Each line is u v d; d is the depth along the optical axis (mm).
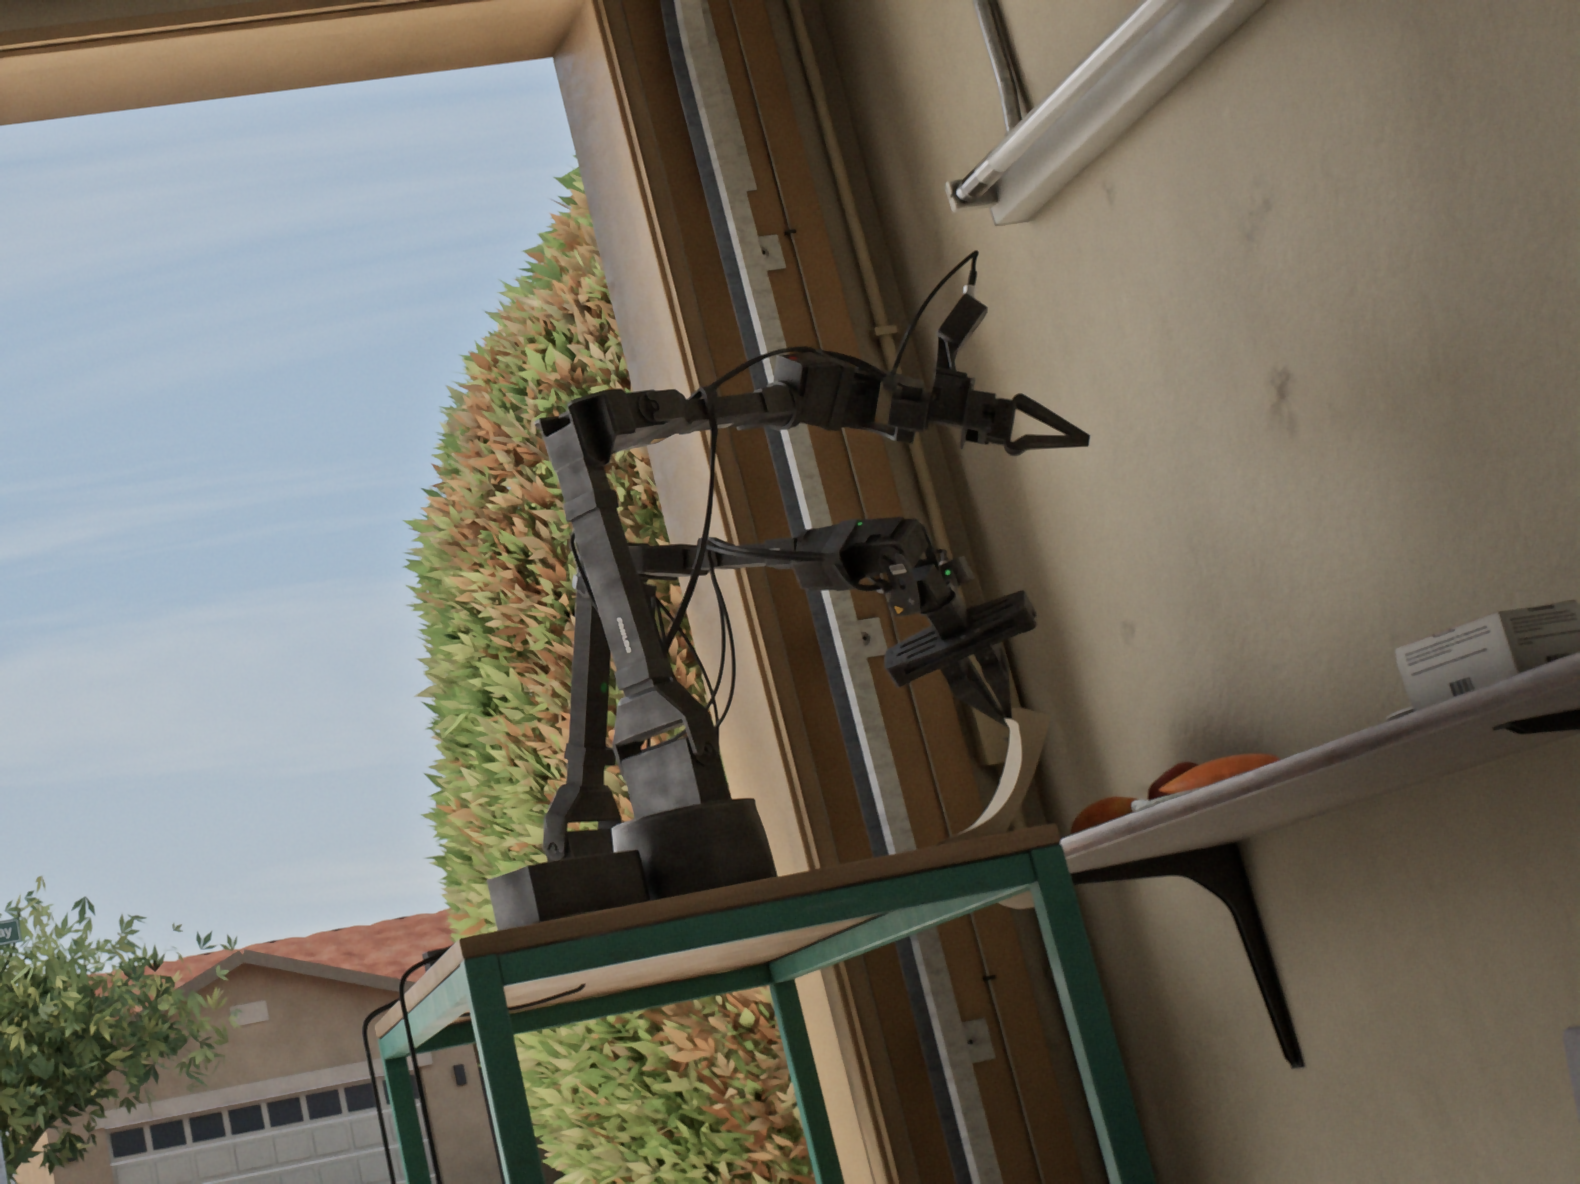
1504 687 1734
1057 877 2064
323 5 3271
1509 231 2111
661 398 2394
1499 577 2183
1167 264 2625
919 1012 2916
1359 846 2436
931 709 3060
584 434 2368
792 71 3326
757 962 3000
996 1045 2944
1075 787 2970
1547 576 2124
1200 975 2754
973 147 2998
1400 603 2323
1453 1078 2343
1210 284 2553
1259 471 2514
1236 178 2483
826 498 3127
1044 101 2646
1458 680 1861
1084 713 2925
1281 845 2567
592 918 2045
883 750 2948
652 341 3321
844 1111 3038
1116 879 2621
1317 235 2368
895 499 3138
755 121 3275
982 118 2967
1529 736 2031
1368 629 2375
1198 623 2661
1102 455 2806
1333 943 2501
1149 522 2729
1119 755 2860
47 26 3214
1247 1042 2680
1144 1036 2892
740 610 3112
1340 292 2346
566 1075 4736
